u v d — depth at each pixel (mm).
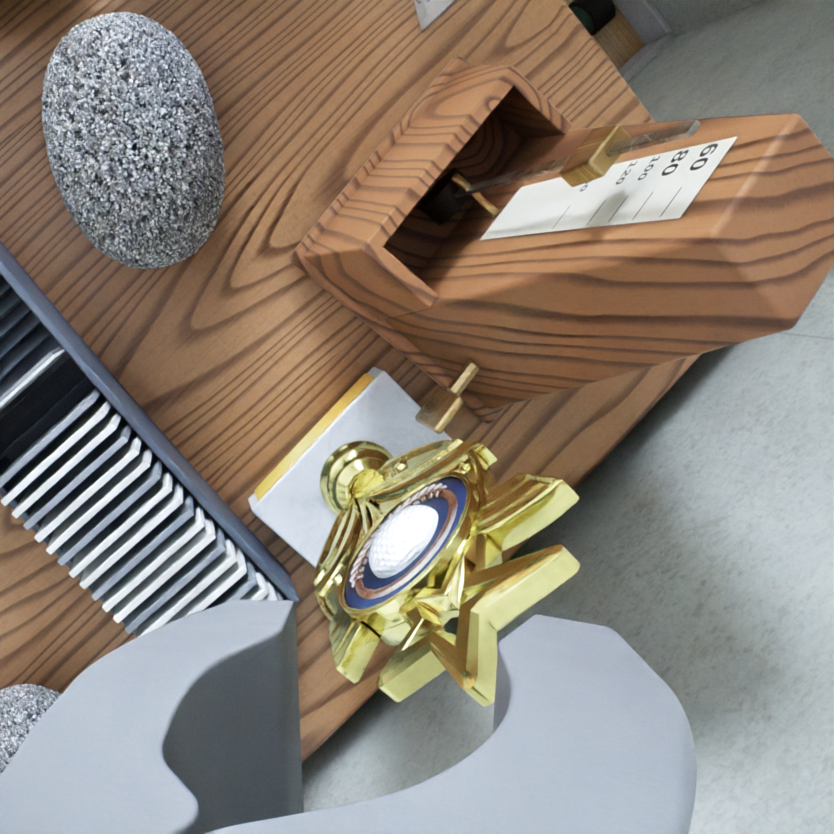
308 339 356
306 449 344
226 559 307
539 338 267
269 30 332
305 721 382
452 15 352
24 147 312
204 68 327
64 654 346
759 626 277
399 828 78
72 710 96
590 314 230
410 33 348
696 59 977
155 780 84
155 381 341
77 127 275
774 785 225
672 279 188
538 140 333
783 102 647
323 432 345
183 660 114
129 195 282
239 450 355
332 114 344
